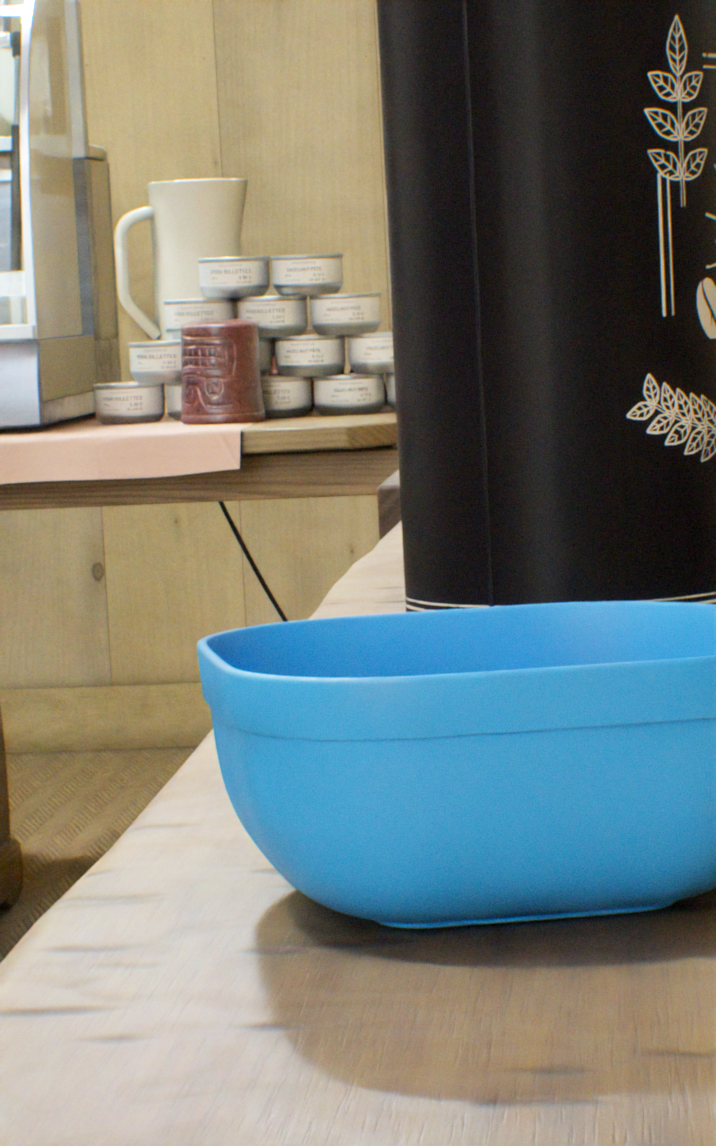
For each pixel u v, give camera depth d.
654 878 0.522
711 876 0.527
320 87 6.031
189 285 3.986
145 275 6.091
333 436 3.582
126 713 6.155
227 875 0.592
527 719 0.507
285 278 3.835
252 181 6.058
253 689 0.517
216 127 6.054
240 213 4.026
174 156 6.066
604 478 0.768
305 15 6.021
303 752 0.513
